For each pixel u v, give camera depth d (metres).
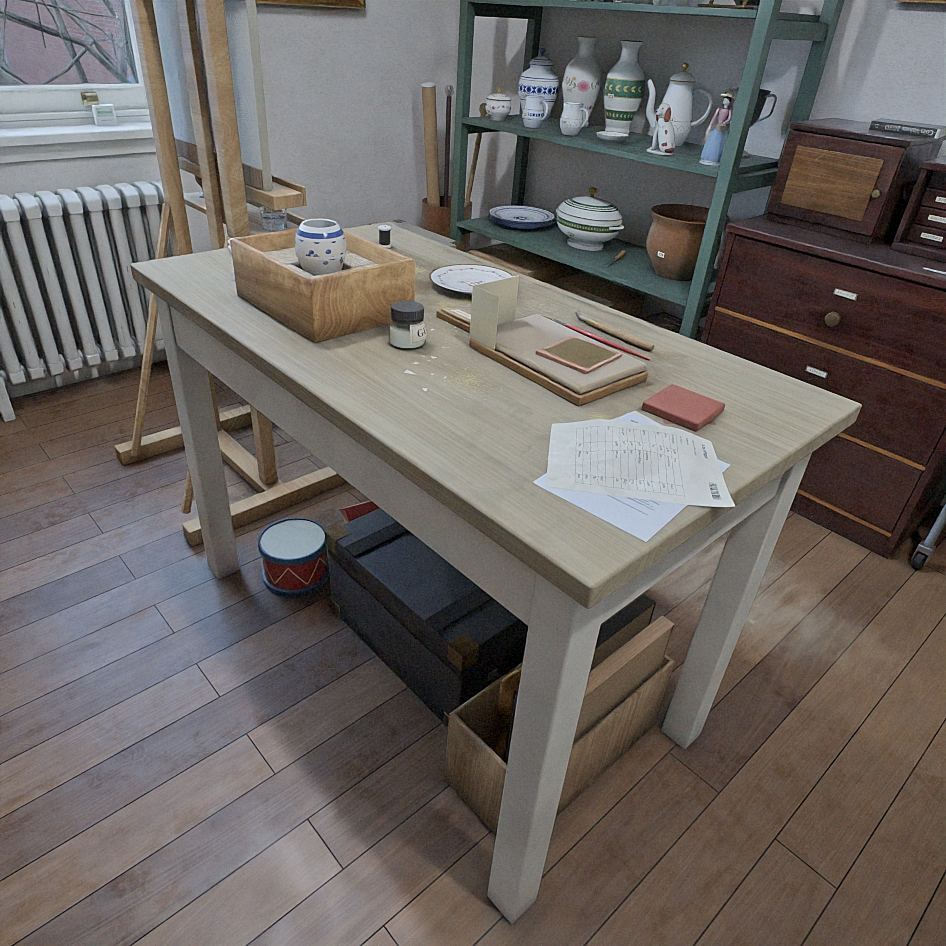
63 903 1.118
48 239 2.257
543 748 0.869
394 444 0.852
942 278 1.630
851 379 1.867
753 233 1.920
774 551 1.963
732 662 1.615
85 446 2.220
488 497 0.771
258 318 1.159
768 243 1.918
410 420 0.903
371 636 1.560
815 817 1.308
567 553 0.698
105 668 1.506
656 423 0.903
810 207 1.912
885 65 1.939
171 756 1.342
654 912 1.154
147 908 1.119
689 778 1.362
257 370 1.143
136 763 1.326
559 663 0.783
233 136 1.513
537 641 0.800
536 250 2.569
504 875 1.081
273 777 1.317
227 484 2.090
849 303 1.806
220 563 1.729
